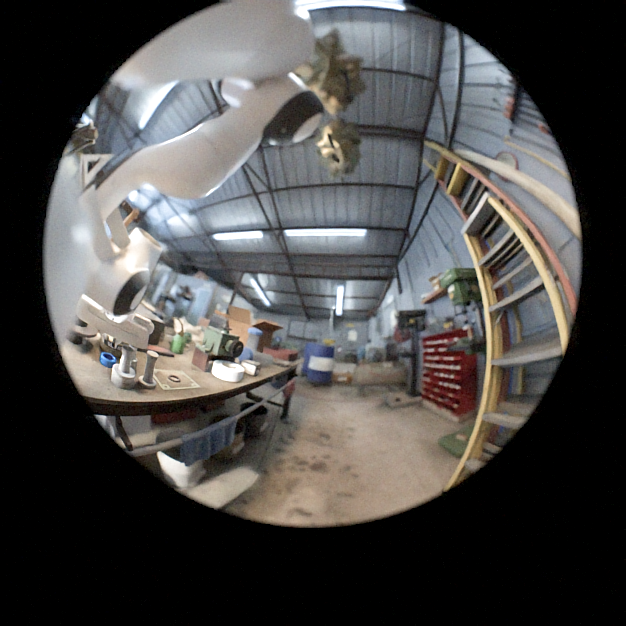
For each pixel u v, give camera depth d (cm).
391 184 265.7
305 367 295.1
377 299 564.0
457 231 131.9
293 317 803.0
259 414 75.6
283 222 393.9
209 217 425.6
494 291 39.3
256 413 76.1
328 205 336.7
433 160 151.3
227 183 330.4
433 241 206.9
